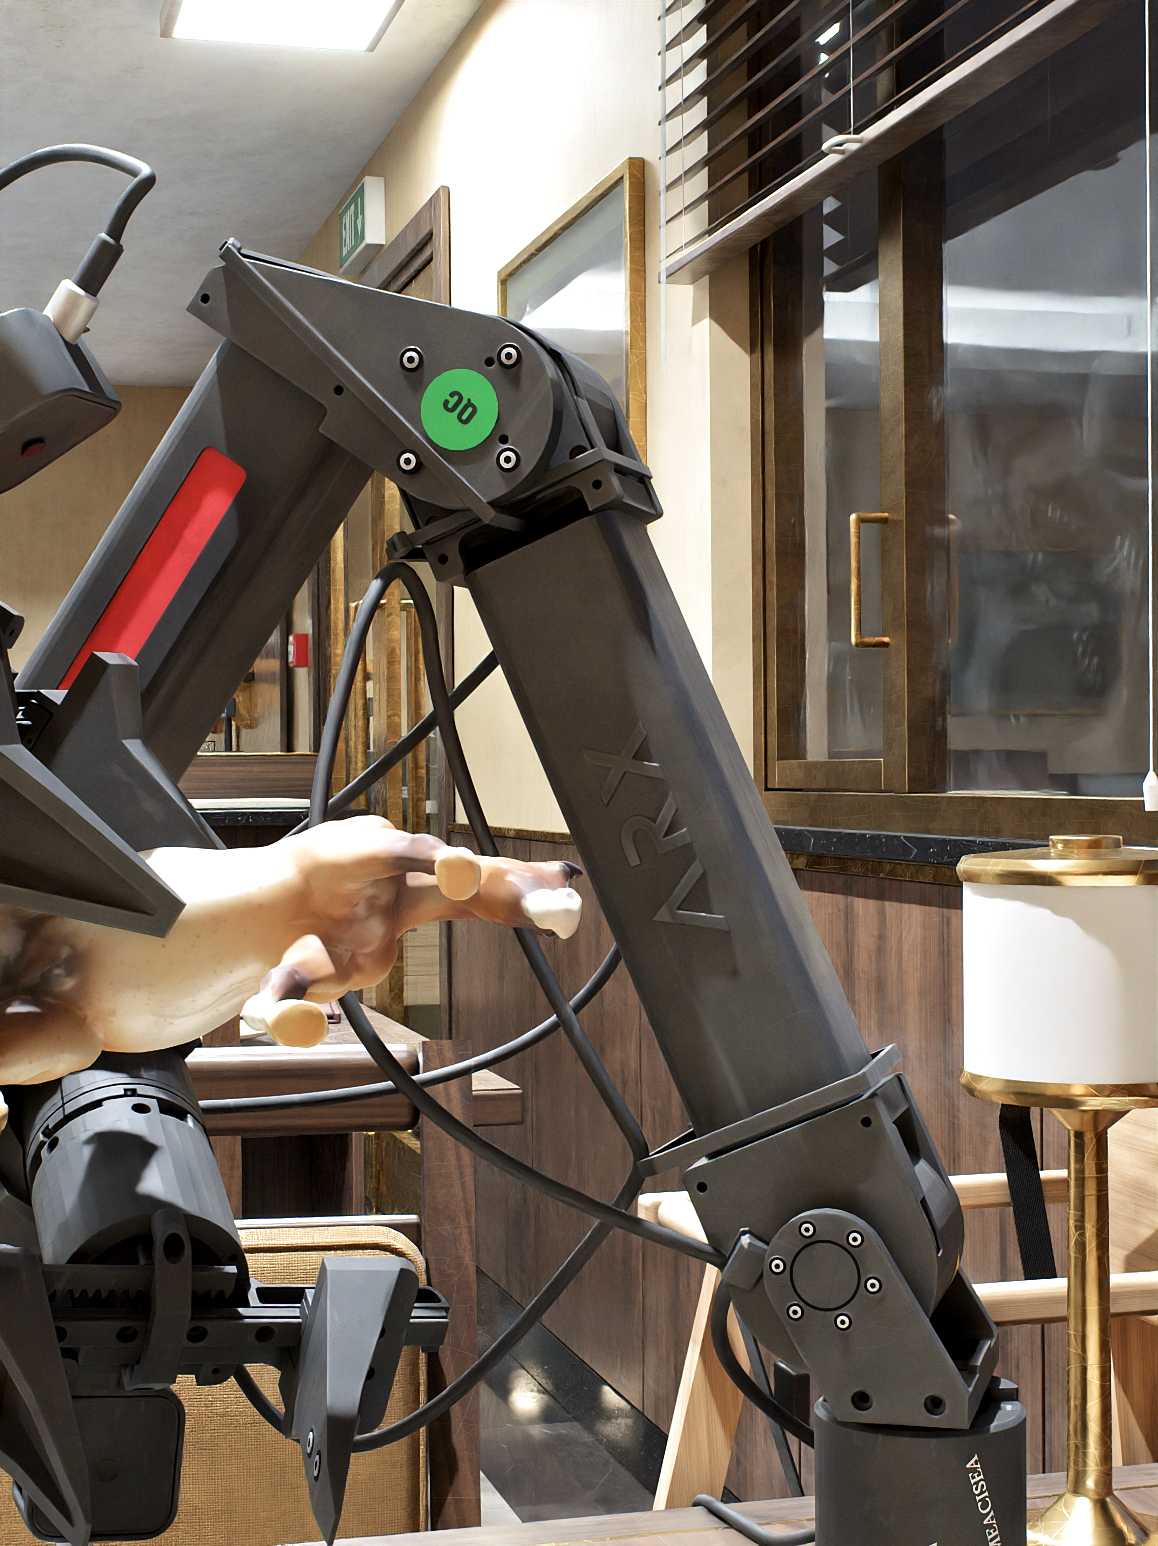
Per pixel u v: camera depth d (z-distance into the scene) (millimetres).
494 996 4313
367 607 694
